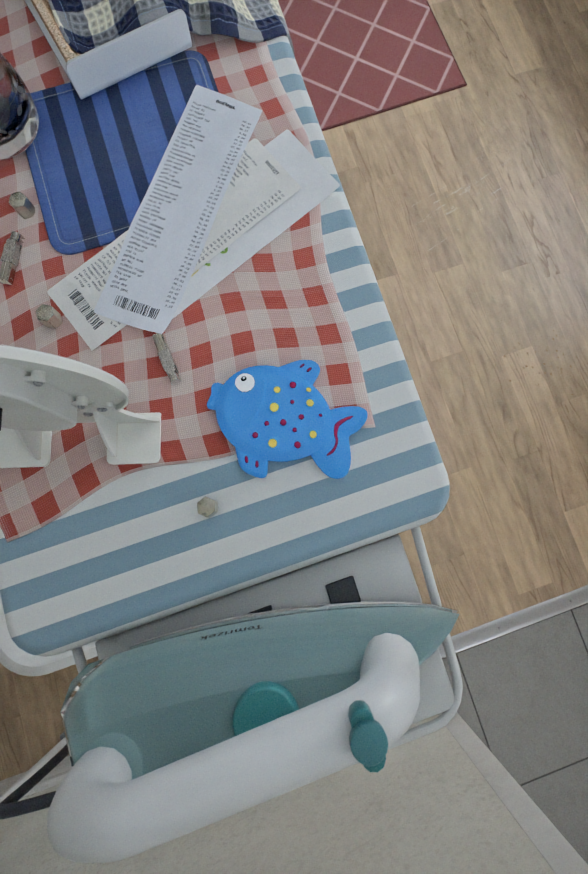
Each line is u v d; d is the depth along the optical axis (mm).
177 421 359
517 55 1479
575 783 1128
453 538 1219
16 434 351
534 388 1294
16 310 371
